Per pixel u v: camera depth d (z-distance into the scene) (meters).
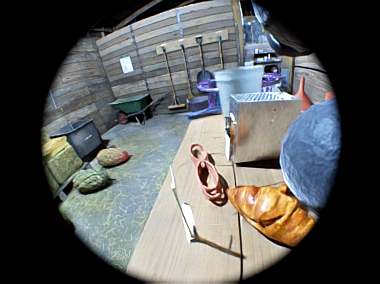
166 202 0.227
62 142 1.534
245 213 0.160
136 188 1.431
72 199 1.396
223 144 0.352
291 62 0.684
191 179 0.264
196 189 0.241
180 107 3.422
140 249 0.163
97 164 2.012
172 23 2.541
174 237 0.173
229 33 2.474
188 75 3.053
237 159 0.265
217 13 2.314
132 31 2.720
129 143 2.477
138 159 1.939
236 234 0.162
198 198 0.223
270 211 0.134
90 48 2.809
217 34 2.501
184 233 0.176
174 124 2.912
